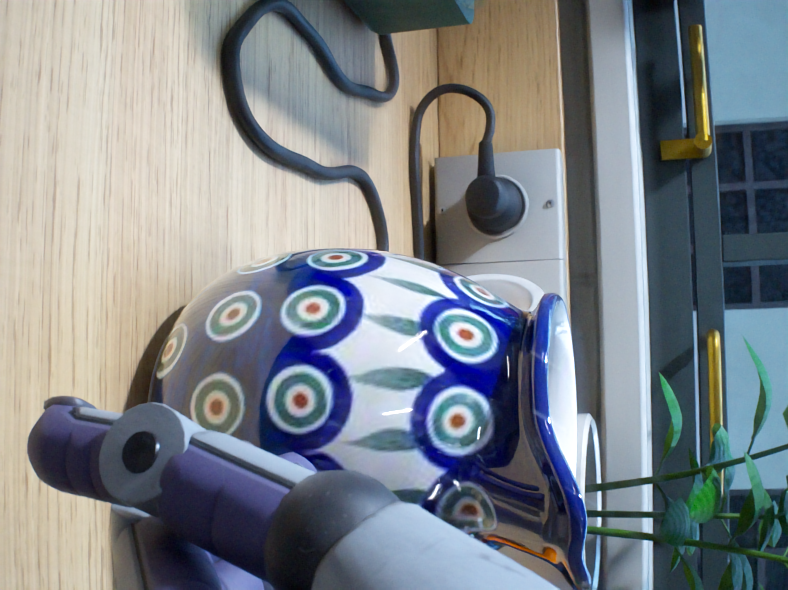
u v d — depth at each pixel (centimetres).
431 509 25.9
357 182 49.8
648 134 74.8
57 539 24.5
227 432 26.2
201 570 15.7
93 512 26.2
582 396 64.7
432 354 26.2
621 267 62.2
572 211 66.0
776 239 71.7
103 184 27.4
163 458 15.8
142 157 29.5
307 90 43.4
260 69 38.4
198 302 29.2
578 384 64.8
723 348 71.8
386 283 27.7
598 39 64.1
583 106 66.5
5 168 23.1
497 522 25.9
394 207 56.1
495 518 25.8
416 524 13.8
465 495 26.1
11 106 23.4
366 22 49.5
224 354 26.9
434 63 67.0
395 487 25.6
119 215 28.2
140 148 29.4
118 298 28.0
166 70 31.1
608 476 61.2
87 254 26.5
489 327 27.4
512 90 65.9
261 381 26.1
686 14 75.0
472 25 67.2
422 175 62.6
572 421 32.6
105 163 27.5
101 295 27.1
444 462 25.7
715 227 72.9
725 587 52.8
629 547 60.3
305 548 13.9
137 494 15.7
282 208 40.2
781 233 71.7
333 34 47.0
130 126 28.9
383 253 29.9
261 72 38.5
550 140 64.7
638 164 65.2
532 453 25.1
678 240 73.3
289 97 41.3
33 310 24.1
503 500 25.3
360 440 25.4
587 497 58.2
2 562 22.3
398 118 57.6
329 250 30.0
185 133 32.3
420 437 25.6
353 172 47.3
